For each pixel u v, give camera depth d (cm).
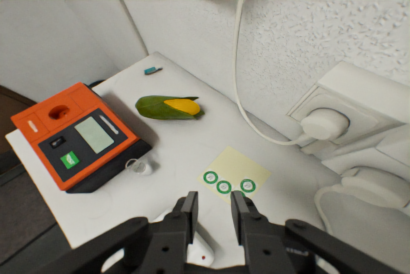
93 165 27.6
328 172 31.4
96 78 121.6
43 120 32.2
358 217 28.1
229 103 39.4
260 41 22.3
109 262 27.6
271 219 28.7
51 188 33.4
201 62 36.7
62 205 31.9
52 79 104.2
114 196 32.0
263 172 32.1
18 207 118.3
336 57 17.5
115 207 31.1
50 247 107.1
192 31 30.8
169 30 36.1
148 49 53.2
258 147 34.4
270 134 35.4
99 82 110.6
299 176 31.4
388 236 26.9
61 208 31.7
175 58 44.4
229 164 33.2
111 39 76.3
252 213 8.5
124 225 7.8
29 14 80.2
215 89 41.7
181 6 28.0
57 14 85.7
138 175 33.4
